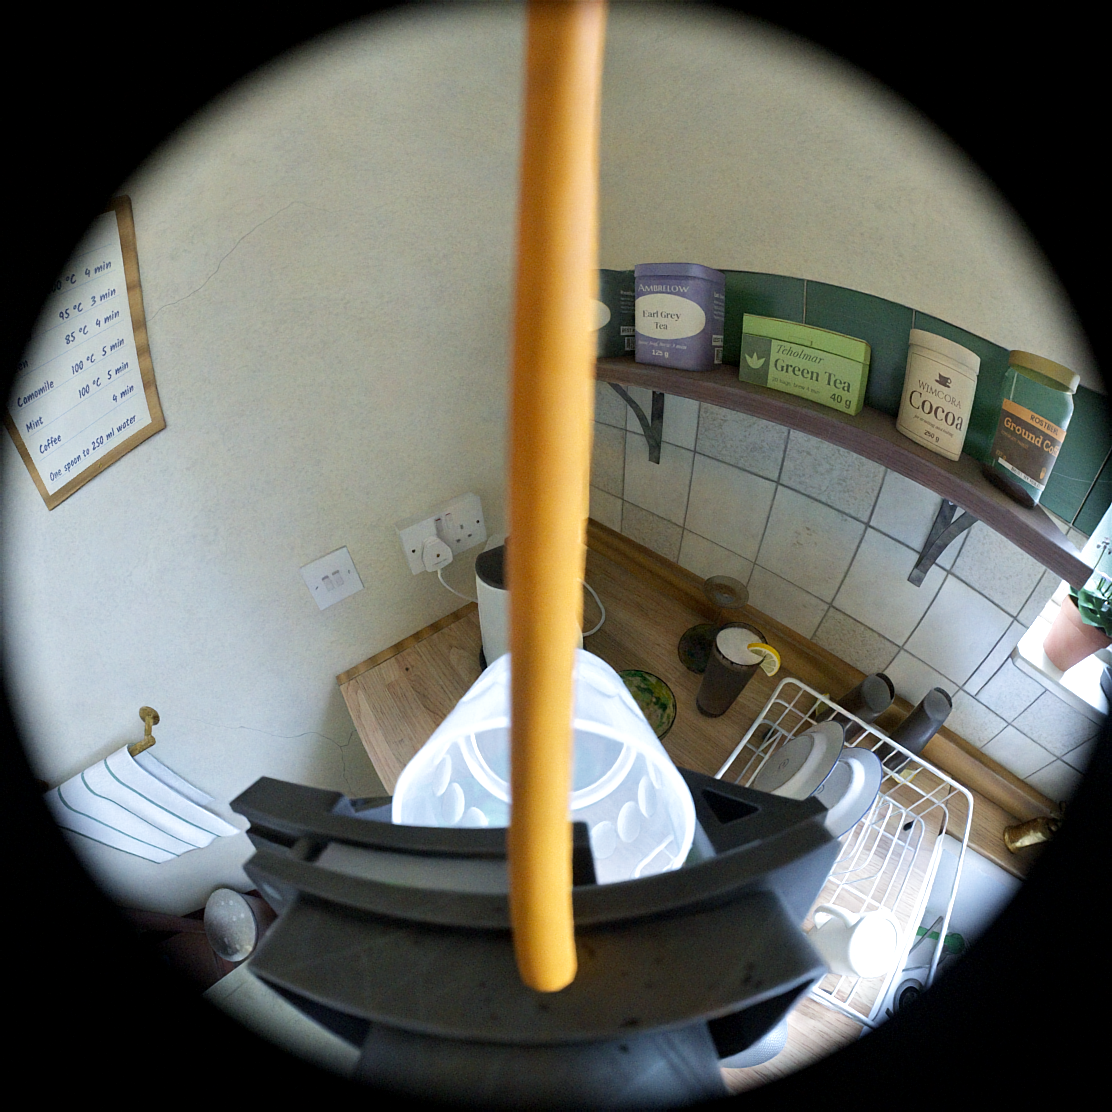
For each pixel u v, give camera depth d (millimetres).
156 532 265
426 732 489
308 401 372
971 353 118
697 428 544
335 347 362
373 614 581
